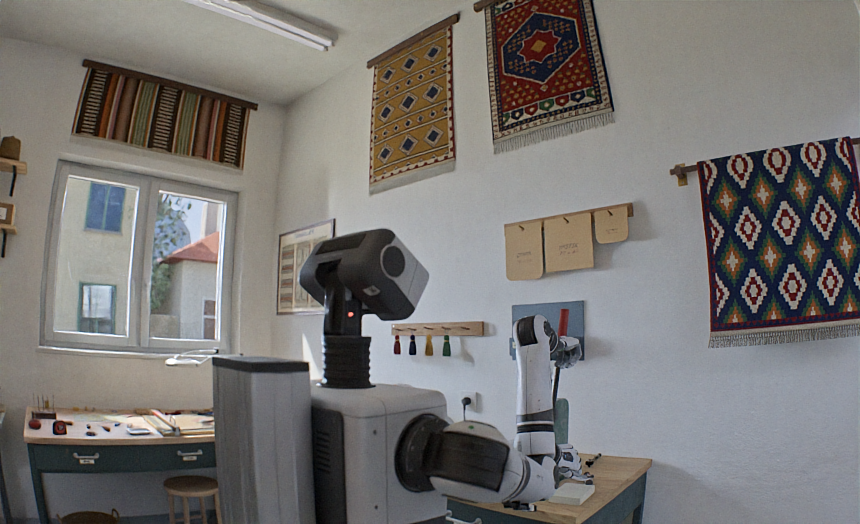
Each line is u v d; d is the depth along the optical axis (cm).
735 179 128.5
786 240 115.4
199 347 298.0
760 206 122.1
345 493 58.5
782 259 115.9
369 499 57.1
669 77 152.9
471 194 214.5
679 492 134.7
